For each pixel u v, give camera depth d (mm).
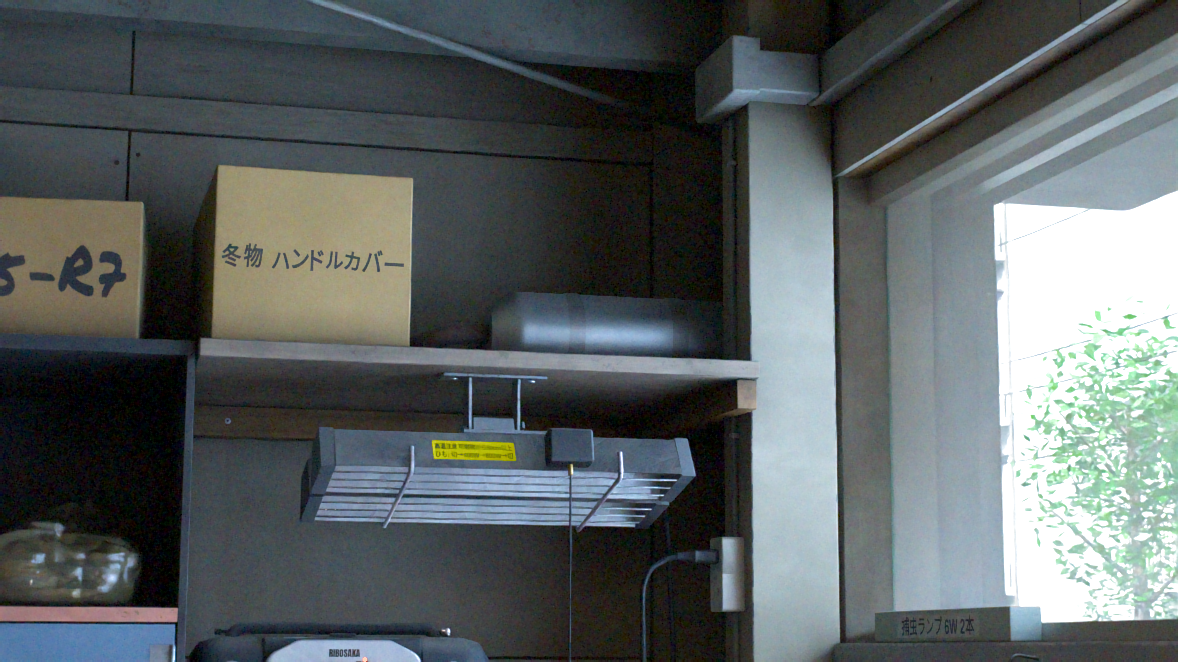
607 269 2718
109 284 2158
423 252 2655
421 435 2129
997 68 1956
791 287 2331
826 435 2314
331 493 2172
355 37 2346
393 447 2109
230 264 2165
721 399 2313
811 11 2393
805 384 2317
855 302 2349
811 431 2310
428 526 2600
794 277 2334
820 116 2375
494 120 2716
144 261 2223
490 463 2122
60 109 2556
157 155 2584
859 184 2374
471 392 2228
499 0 2392
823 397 2320
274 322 2168
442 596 2591
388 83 2686
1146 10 1755
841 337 2338
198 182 2592
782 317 2322
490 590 2608
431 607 2585
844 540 2300
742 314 2337
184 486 2100
